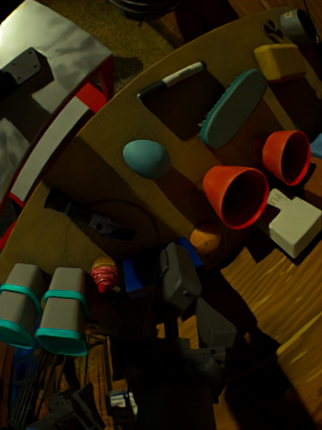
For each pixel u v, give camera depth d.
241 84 0.224
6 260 0.313
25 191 0.793
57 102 0.256
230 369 0.264
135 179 0.313
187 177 0.335
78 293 0.294
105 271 0.332
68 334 0.212
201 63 0.225
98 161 0.282
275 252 0.374
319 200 0.272
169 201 0.349
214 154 0.325
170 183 0.332
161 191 0.335
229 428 0.154
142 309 0.157
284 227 0.291
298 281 0.291
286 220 0.296
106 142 0.272
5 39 0.137
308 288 0.265
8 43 0.147
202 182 0.347
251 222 0.300
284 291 0.302
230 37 0.214
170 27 0.627
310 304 0.242
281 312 0.278
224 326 0.123
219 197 0.265
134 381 0.098
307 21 0.148
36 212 0.290
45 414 0.378
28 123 0.255
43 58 0.200
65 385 0.487
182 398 0.074
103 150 0.276
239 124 0.257
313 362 0.162
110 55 0.241
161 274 0.211
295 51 0.195
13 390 0.777
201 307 0.157
